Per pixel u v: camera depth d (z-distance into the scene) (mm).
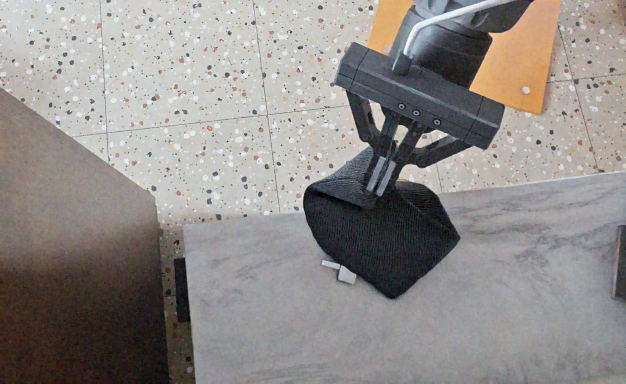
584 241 630
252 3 1613
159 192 1467
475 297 611
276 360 590
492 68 1565
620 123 1544
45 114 1514
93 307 734
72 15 1591
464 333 602
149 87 1541
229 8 1608
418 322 603
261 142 1508
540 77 1561
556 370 594
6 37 1569
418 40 492
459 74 491
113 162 1485
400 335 600
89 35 1577
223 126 1517
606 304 613
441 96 444
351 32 1597
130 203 1055
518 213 636
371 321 603
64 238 648
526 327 605
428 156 536
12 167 521
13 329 484
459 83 496
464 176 1496
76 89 1535
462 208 636
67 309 631
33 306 534
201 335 595
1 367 454
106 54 1563
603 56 1595
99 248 797
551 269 621
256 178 1482
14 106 548
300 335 597
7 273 485
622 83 1575
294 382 585
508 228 632
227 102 1535
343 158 1501
